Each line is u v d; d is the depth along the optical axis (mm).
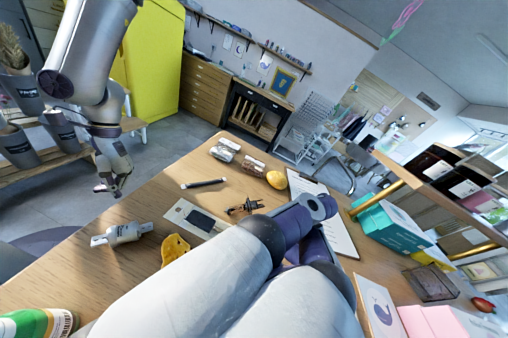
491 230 279
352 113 4581
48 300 112
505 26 1669
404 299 294
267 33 1930
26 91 602
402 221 411
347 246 347
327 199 84
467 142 4177
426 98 3892
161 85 1495
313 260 51
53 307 111
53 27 1128
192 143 1652
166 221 216
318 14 1690
